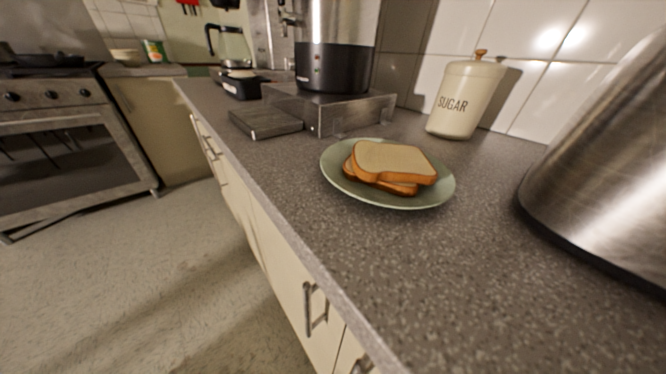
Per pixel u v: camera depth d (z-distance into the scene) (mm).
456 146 395
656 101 130
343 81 429
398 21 581
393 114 584
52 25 1266
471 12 450
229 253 1198
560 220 178
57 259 1113
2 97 907
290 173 279
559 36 367
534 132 435
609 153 149
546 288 154
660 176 131
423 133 452
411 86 615
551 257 179
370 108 456
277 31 850
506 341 124
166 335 849
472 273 162
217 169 1081
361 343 147
